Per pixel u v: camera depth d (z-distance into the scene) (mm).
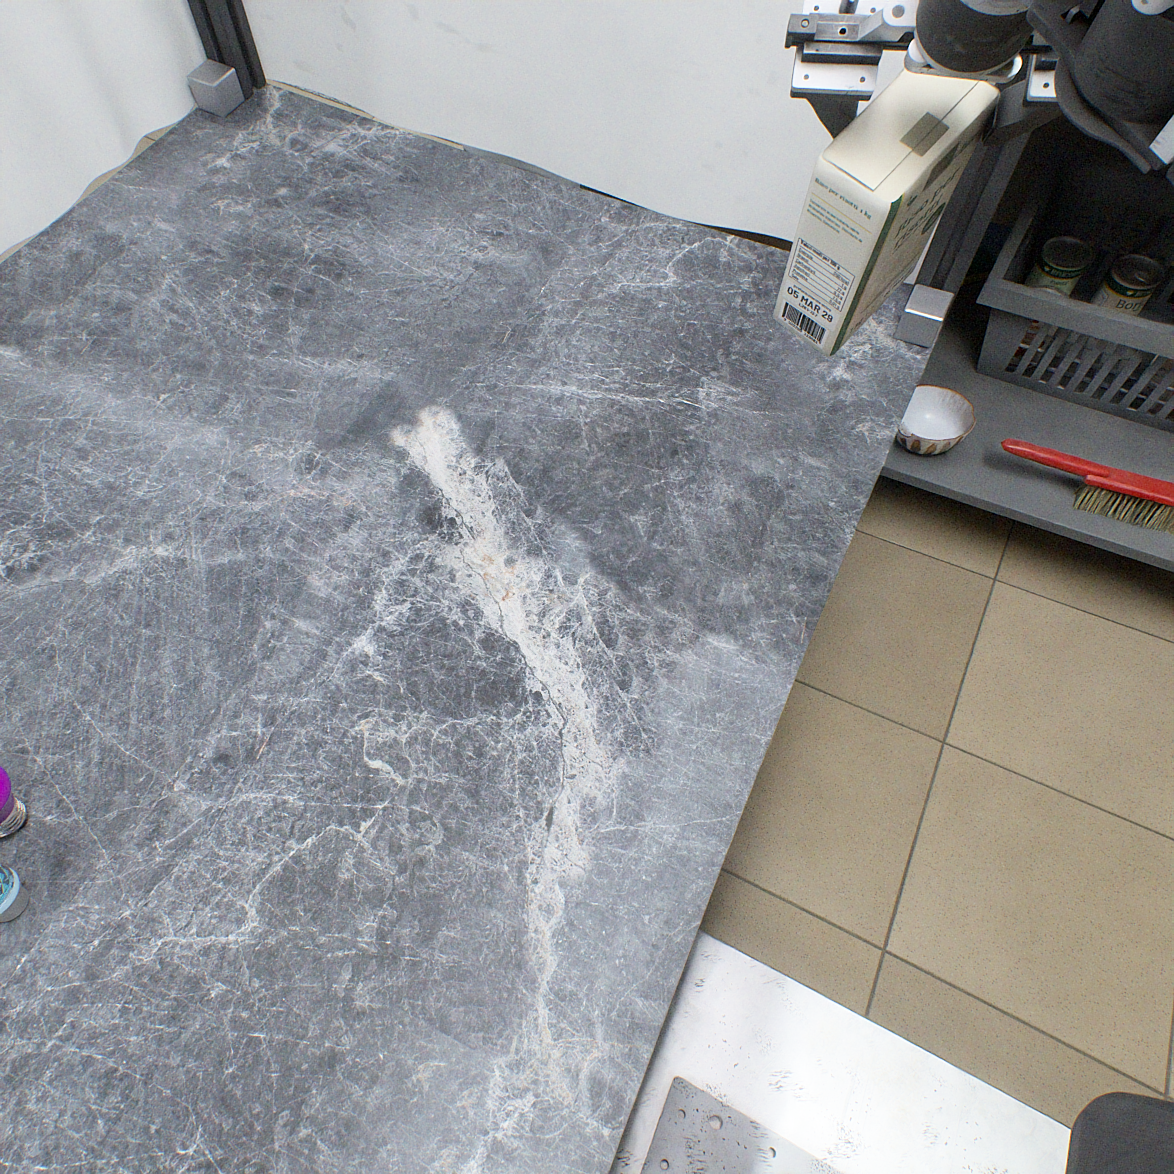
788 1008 827
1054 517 1454
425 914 634
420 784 682
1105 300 1607
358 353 918
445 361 914
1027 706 1504
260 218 1022
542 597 769
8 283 958
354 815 670
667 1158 761
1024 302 1434
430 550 793
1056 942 1318
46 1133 573
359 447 854
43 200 992
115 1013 605
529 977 614
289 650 741
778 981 838
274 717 710
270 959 620
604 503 822
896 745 1465
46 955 623
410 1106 577
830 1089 796
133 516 809
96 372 898
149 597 766
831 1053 810
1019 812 1413
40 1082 587
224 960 620
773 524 811
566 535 803
